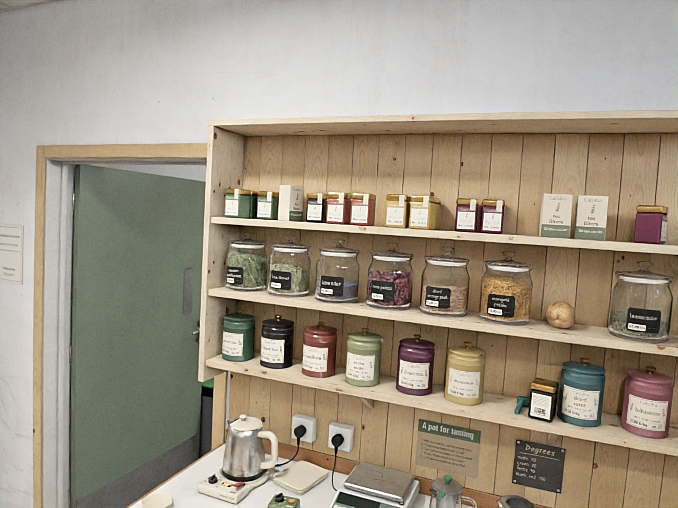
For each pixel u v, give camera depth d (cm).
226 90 193.6
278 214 172.3
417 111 165.8
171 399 320.1
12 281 245.0
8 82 241.7
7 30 240.8
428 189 163.8
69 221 247.1
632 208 141.7
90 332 258.6
